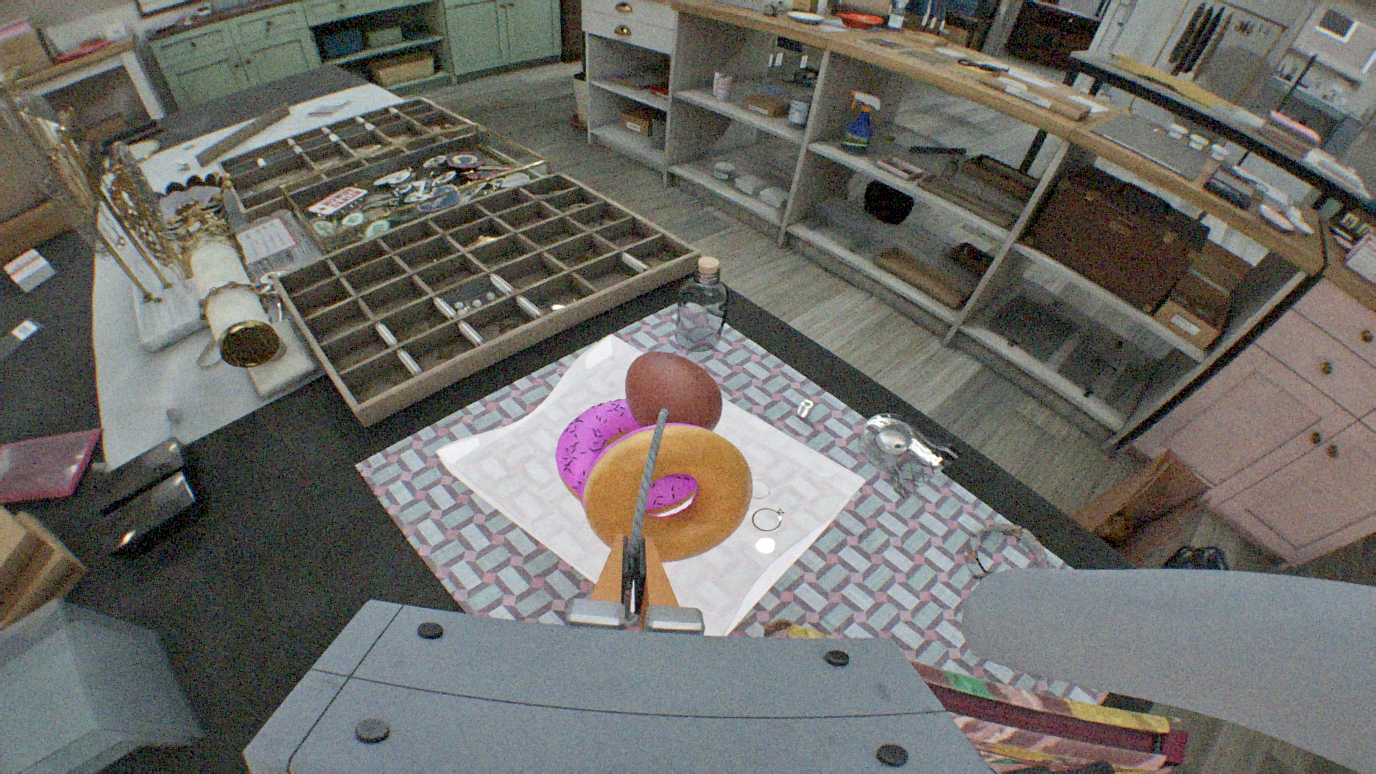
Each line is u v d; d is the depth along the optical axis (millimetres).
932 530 397
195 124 853
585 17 2029
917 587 366
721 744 96
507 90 3144
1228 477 1280
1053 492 1447
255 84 2359
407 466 401
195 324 469
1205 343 1174
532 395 456
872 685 120
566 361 483
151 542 325
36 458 348
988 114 3589
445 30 2868
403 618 124
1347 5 4231
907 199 1966
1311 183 1650
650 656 125
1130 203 1201
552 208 598
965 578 371
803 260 2063
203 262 353
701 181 2189
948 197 1523
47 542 283
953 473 434
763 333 525
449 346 480
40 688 240
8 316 475
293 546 349
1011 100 1168
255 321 319
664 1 1698
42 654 256
